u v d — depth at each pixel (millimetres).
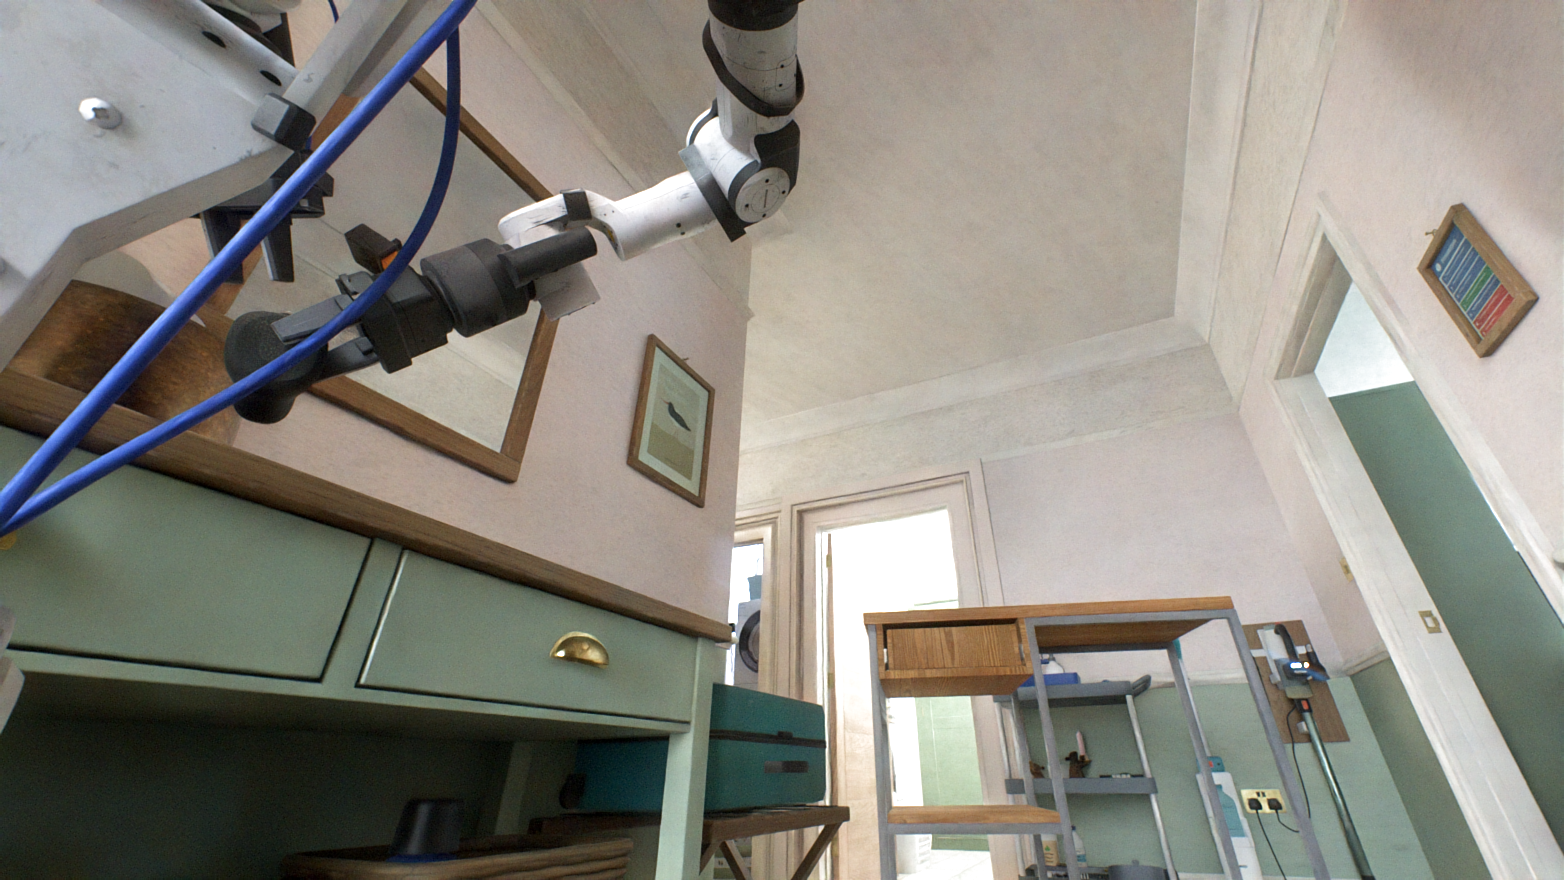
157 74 160
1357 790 2500
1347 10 1584
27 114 146
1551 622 2393
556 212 674
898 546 6686
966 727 5681
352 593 588
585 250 667
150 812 750
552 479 1450
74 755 706
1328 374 4150
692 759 970
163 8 183
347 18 185
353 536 594
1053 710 3085
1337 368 4090
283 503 541
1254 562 3007
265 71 203
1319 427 2502
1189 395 3507
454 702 650
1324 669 2646
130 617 446
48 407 416
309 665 539
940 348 3850
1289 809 2560
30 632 403
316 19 1168
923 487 3925
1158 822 2365
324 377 589
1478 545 2587
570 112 1815
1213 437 3350
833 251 3132
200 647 477
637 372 1845
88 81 152
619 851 863
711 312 2358
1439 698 2008
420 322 603
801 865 1446
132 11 163
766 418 4574
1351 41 1598
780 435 4627
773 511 4343
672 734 1001
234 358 511
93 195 155
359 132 170
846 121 2513
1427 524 2691
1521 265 1230
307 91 181
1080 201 2876
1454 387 1522
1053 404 3838
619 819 1319
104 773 724
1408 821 2402
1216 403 3424
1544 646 2372
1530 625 2414
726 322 2455
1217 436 3343
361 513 583
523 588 758
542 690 750
